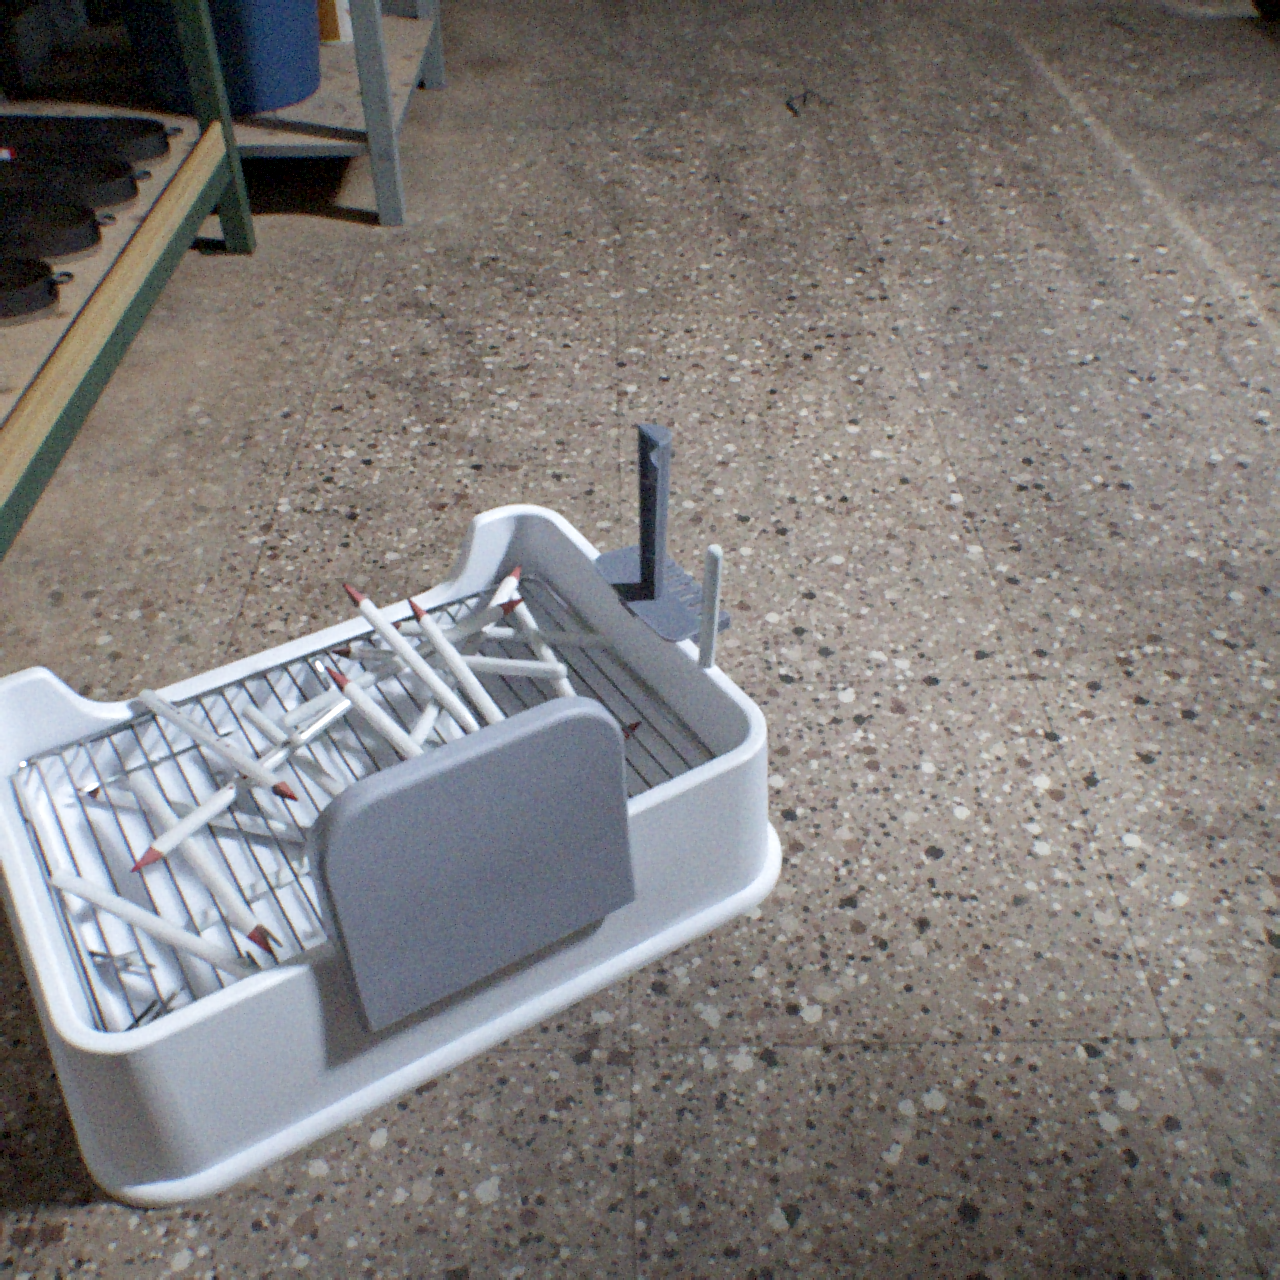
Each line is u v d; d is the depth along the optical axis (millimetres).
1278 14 2221
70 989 612
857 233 1543
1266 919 765
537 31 2208
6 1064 697
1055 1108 673
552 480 1135
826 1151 656
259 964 712
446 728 854
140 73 1716
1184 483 1124
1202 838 814
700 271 1465
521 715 601
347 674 883
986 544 1057
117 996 696
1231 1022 712
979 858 803
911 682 929
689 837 716
